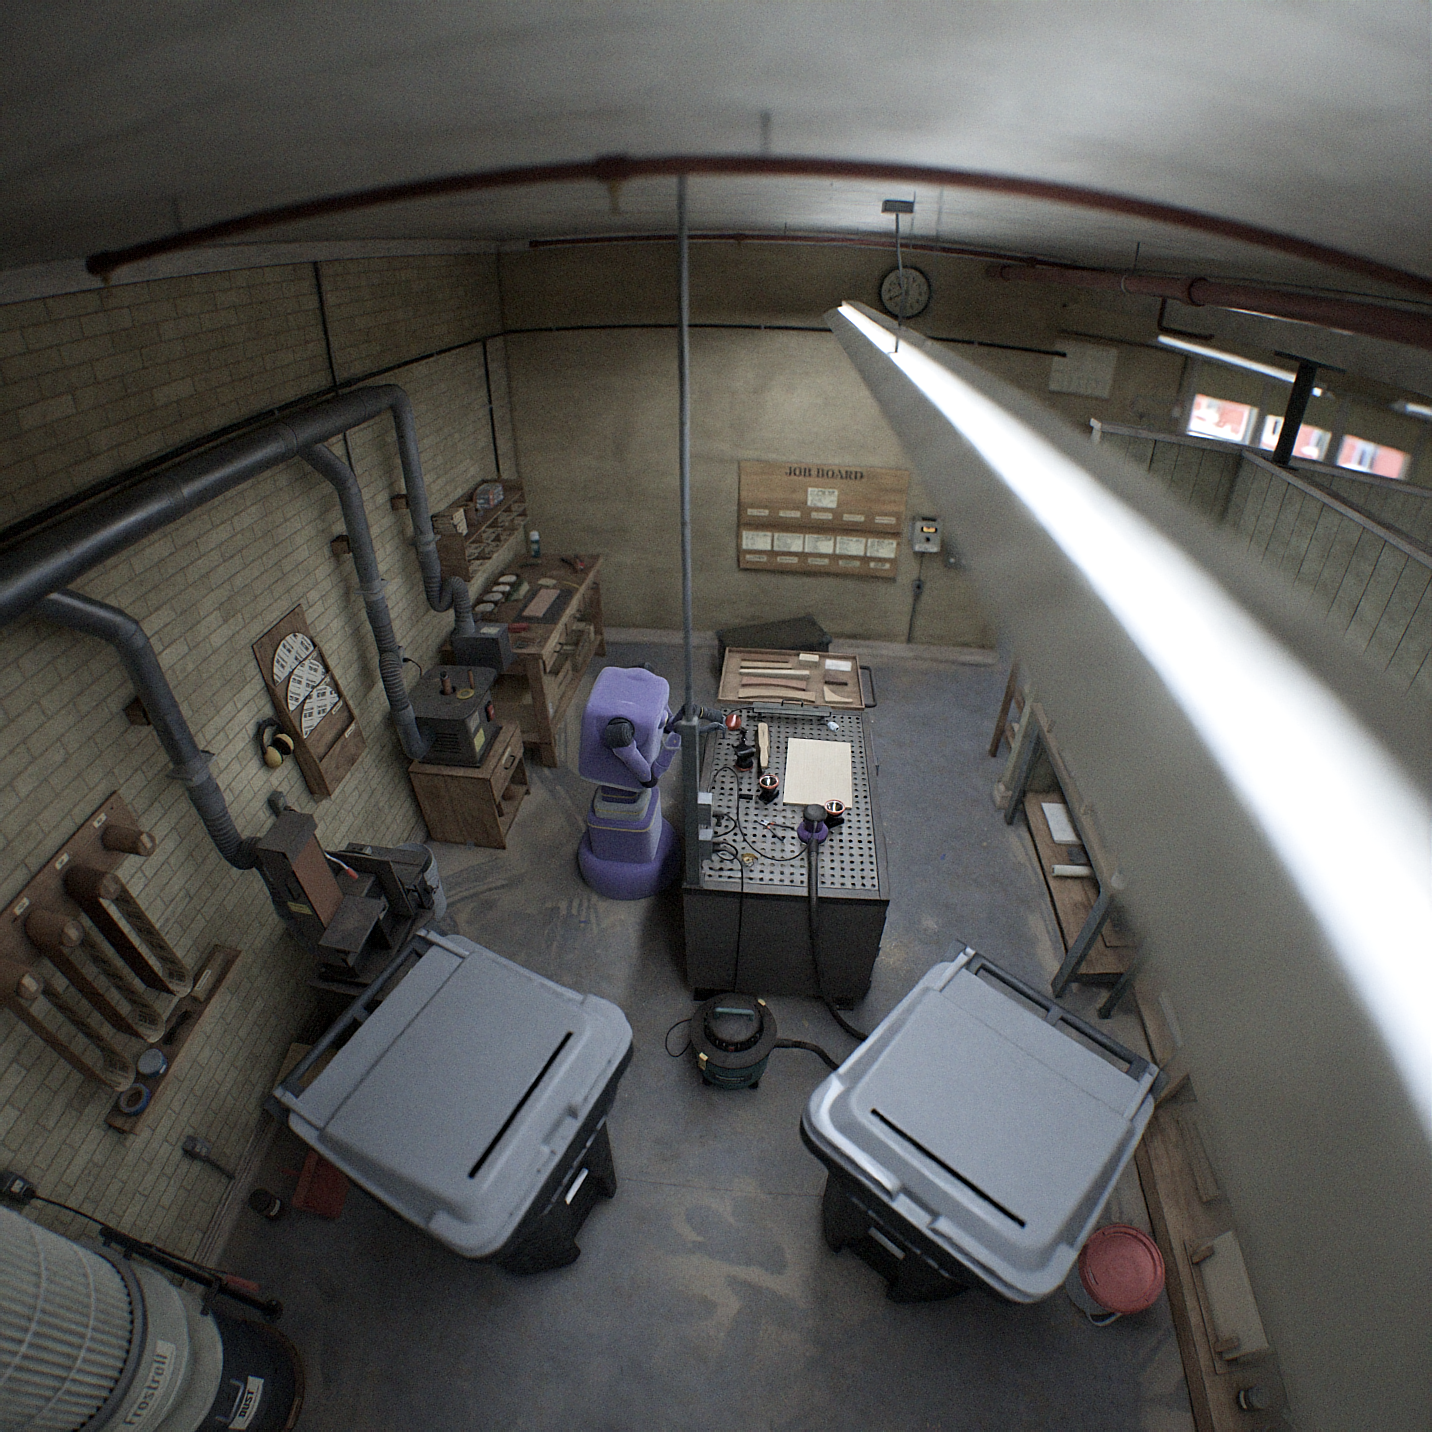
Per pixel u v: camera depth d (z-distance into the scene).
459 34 0.505
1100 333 6.921
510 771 3.935
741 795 3.082
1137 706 0.400
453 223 2.538
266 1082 2.466
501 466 4.789
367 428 3.057
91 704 1.676
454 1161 1.501
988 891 3.728
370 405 2.729
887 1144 1.561
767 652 4.252
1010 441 0.850
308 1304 1.931
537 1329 1.976
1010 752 4.406
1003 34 0.490
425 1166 1.488
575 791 4.383
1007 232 2.647
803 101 0.817
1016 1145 1.559
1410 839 0.237
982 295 4.077
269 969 2.552
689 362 4.545
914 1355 1.913
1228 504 2.998
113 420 1.625
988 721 5.048
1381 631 2.010
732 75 0.700
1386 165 0.563
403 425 3.125
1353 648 0.357
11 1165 1.274
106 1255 1.206
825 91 0.758
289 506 2.564
